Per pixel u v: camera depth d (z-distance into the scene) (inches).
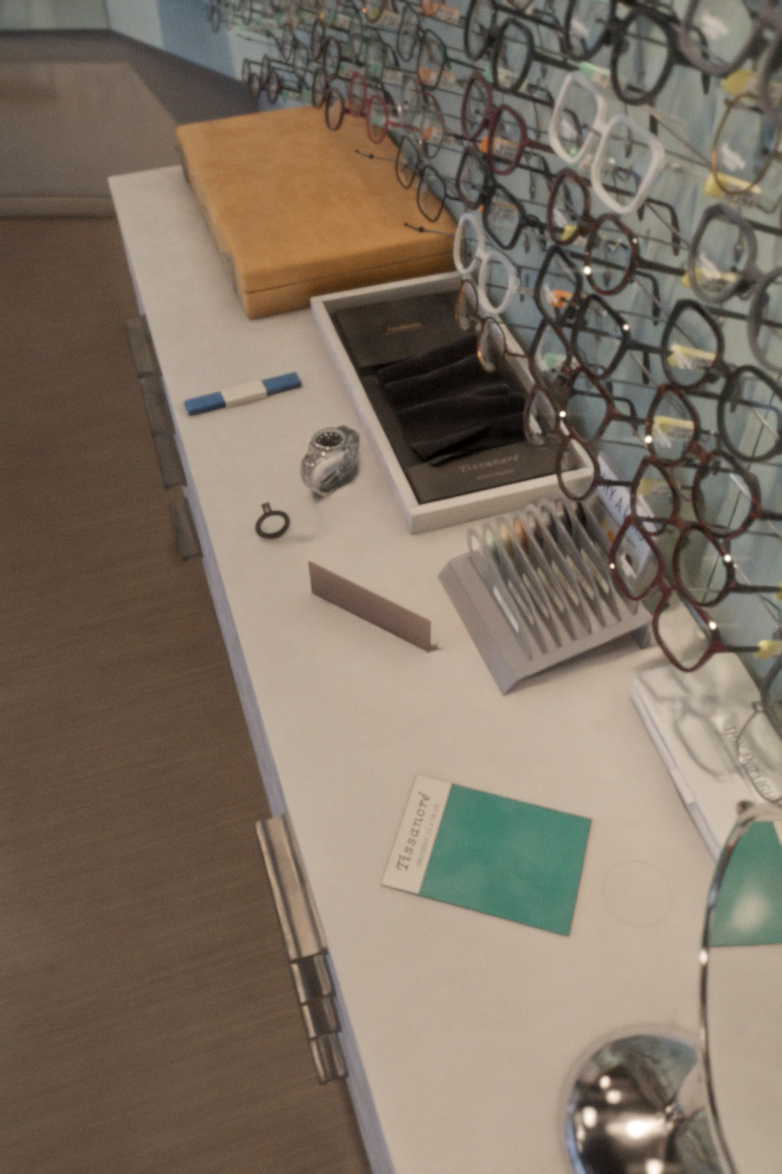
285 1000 58.12
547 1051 27.69
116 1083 55.19
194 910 61.81
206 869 63.60
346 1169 52.25
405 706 35.41
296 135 58.95
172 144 111.61
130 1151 52.91
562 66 28.75
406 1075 27.33
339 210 52.97
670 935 29.82
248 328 50.74
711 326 23.10
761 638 33.98
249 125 59.95
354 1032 28.12
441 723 34.92
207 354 49.33
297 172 55.87
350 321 49.51
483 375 46.53
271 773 41.65
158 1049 56.37
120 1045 56.53
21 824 65.82
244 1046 56.44
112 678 73.62
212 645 75.53
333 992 34.36
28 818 66.11
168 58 104.53
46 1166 52.45
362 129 59.36
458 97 48.07
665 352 24.80
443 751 34.17
